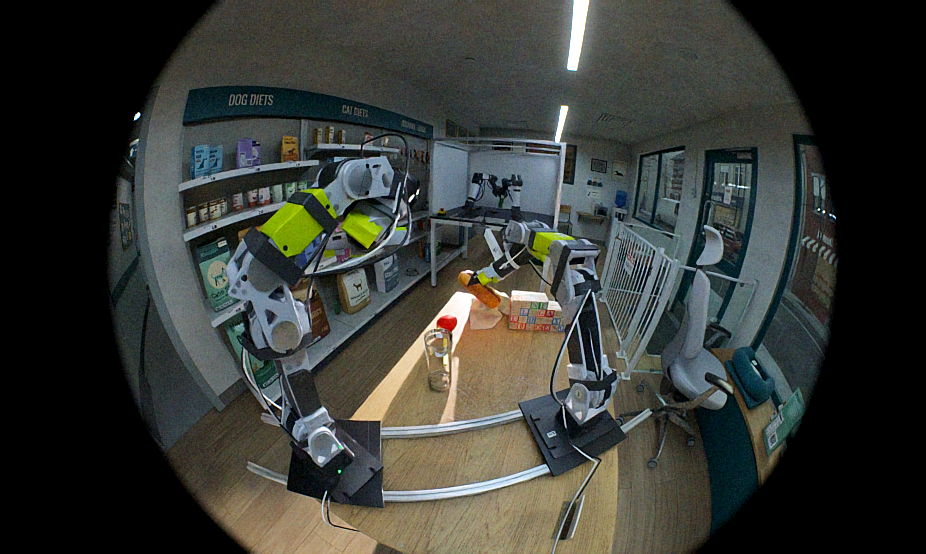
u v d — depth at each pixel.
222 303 0.654
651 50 0.752
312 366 1.218
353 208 0.272
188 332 0.519
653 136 2.737
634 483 0.587
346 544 0.290
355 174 0.229
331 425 0.249
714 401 0.500
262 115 0.797
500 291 2.687
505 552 0.145
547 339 0.727
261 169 0.828
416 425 0.417
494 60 1.603
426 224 3.278
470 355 0.651
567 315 0.402
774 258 0.548
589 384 0.330
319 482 0.207
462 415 0.455
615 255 2.274
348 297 1.746
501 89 2.382
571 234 4.719
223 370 0.749
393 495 0.240
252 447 0.550
